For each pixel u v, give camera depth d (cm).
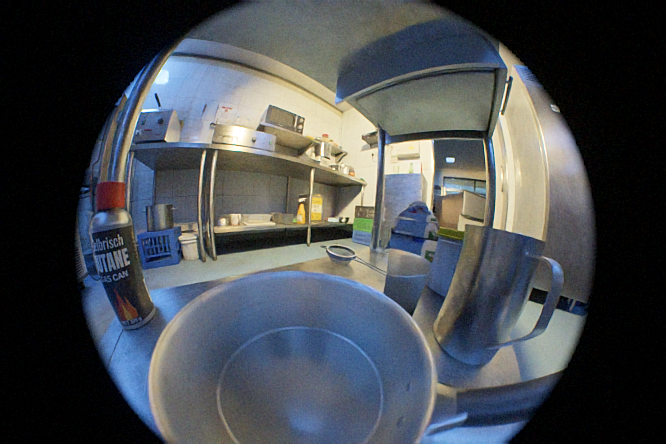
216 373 6.5
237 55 50.4
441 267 24.1
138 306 6.2
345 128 213.9
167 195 76.9
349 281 13.4
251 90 97.4
